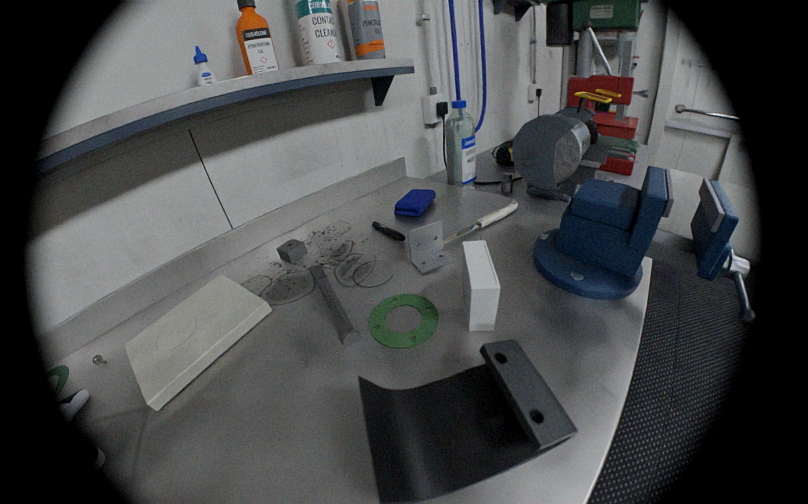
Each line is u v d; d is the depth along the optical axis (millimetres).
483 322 294
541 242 399
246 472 195
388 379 269
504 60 1022
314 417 241
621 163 732
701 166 1435
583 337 268
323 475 193
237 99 345
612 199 281
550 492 156
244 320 342
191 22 323
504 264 399
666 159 1621
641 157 884
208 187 463
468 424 207
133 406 251
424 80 753
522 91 1226
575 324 285
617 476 677
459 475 175
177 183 420
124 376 291
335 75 438
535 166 594
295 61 473
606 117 1347
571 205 316
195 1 312
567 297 322
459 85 800
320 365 293
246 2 320
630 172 722
